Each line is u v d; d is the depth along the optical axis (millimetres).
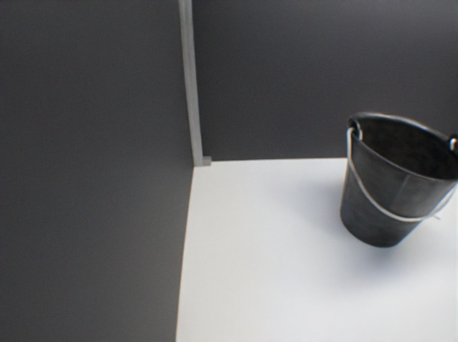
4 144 87
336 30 602
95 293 162
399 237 515
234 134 804
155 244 339
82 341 132
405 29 587
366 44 624
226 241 589
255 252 562
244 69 671
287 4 559
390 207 453
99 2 164
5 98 86
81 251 151
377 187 454
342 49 637
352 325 406
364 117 577
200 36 605
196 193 732
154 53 344
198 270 522
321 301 454
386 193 442
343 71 679
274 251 563
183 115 631
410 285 460
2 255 82
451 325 367
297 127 798
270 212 667
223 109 747
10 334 77
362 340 379
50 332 104
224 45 625
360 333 391
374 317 413
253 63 661
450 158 466
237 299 466
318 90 718
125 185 243
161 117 400
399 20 572
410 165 594
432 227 593
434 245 541
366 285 474
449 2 518
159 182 381
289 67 672
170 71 464
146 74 311
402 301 432
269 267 528
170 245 432
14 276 87
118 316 193
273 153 858
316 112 766
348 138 472
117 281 203
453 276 459
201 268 526
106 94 197
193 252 561
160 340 306
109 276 189
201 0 545
